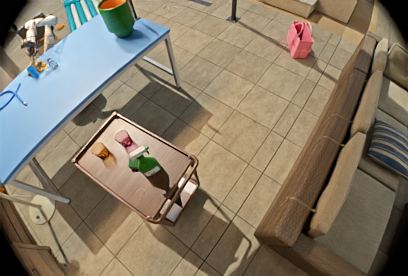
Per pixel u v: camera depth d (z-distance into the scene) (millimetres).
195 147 1932
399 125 1495
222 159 1859
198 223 1608
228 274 1420
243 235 1547
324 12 2920
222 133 1990
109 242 1561
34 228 1616
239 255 1480
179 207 1554
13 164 1112
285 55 2479
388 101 1613
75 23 3014
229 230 1571
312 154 1236
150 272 1448
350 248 1111
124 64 1461
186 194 1599
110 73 1425
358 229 1159
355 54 1795
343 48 2525
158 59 2552
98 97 2305
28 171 1893
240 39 2663
